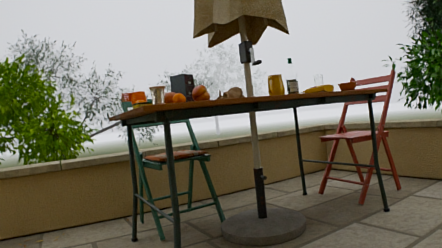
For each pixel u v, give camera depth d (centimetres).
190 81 164.8
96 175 221.2
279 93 206.3
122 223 215.7
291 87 221.0
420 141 234.6
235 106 130.7
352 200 209.6
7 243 182.0
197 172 259.5
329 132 322.9
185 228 195.3
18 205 194.1
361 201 195.1
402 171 251.9
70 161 213.4
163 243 172.4
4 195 189.8
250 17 196.9
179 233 116.8
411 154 243.0
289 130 303.6
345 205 201.3
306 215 193.4
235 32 192.1
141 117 143.6
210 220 206.7
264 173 291.2
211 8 165.0
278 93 206.3
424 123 228.1
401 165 252.3
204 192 262.1
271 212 185.0
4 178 189.0
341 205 202.6
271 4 152.2
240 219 179.3
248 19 198.2
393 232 146.4
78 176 215.0
